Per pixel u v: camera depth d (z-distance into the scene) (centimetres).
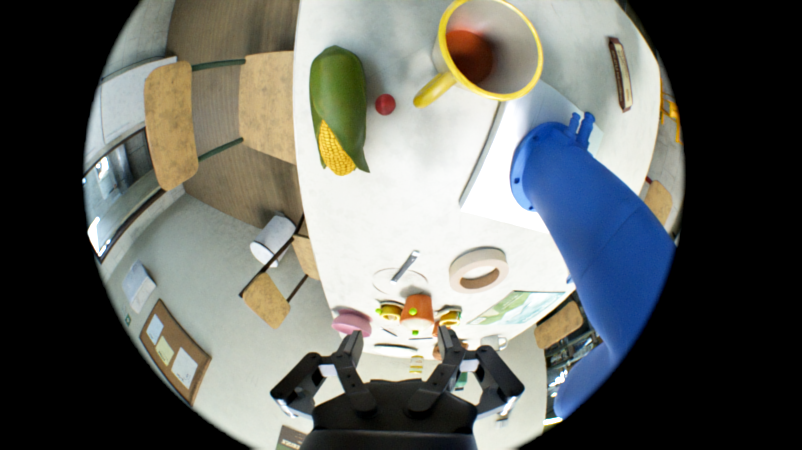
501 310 38.9
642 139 11.3
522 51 10.0
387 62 19.3
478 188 22.5
